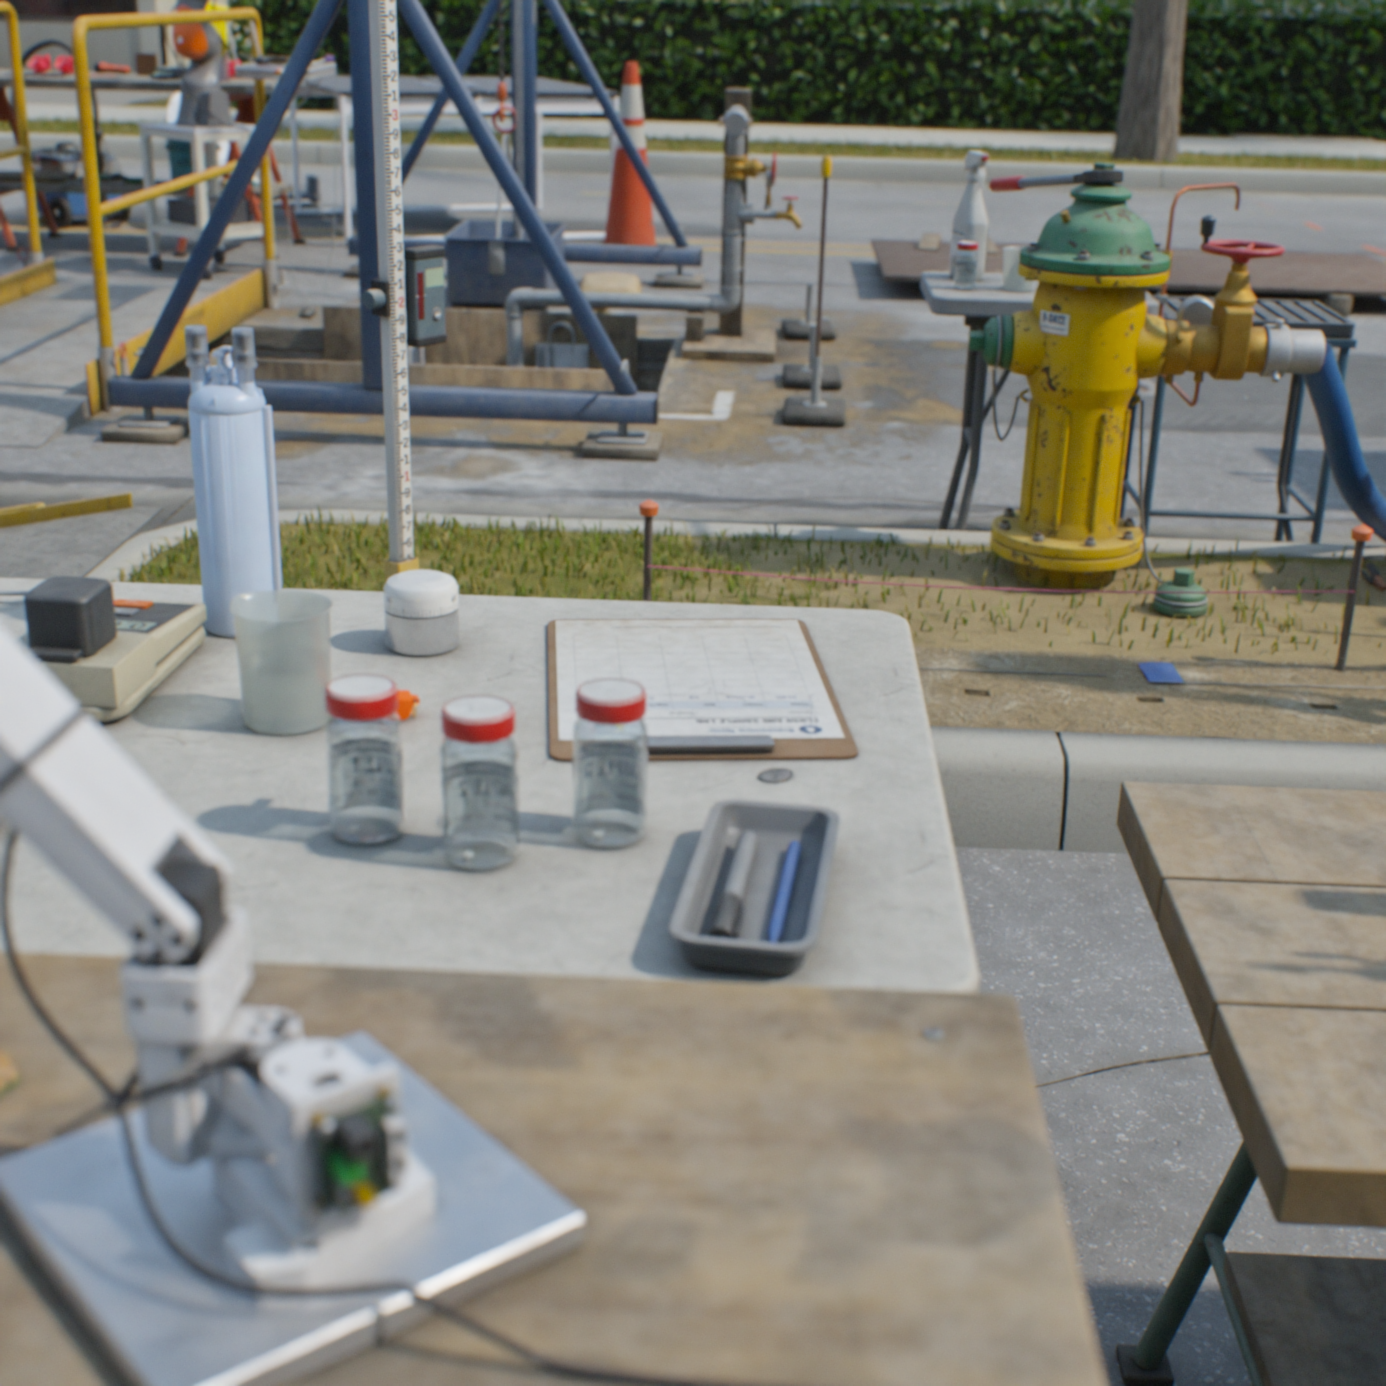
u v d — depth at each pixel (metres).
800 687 1.494
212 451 1.522
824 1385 0.671
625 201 9.181
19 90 7.332
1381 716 3.181
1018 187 3.954
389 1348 0.683
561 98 9.800
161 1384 0.642
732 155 6.730
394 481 3.270
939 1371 0.679
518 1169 0.763
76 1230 0.719
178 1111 0.710
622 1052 0.876
